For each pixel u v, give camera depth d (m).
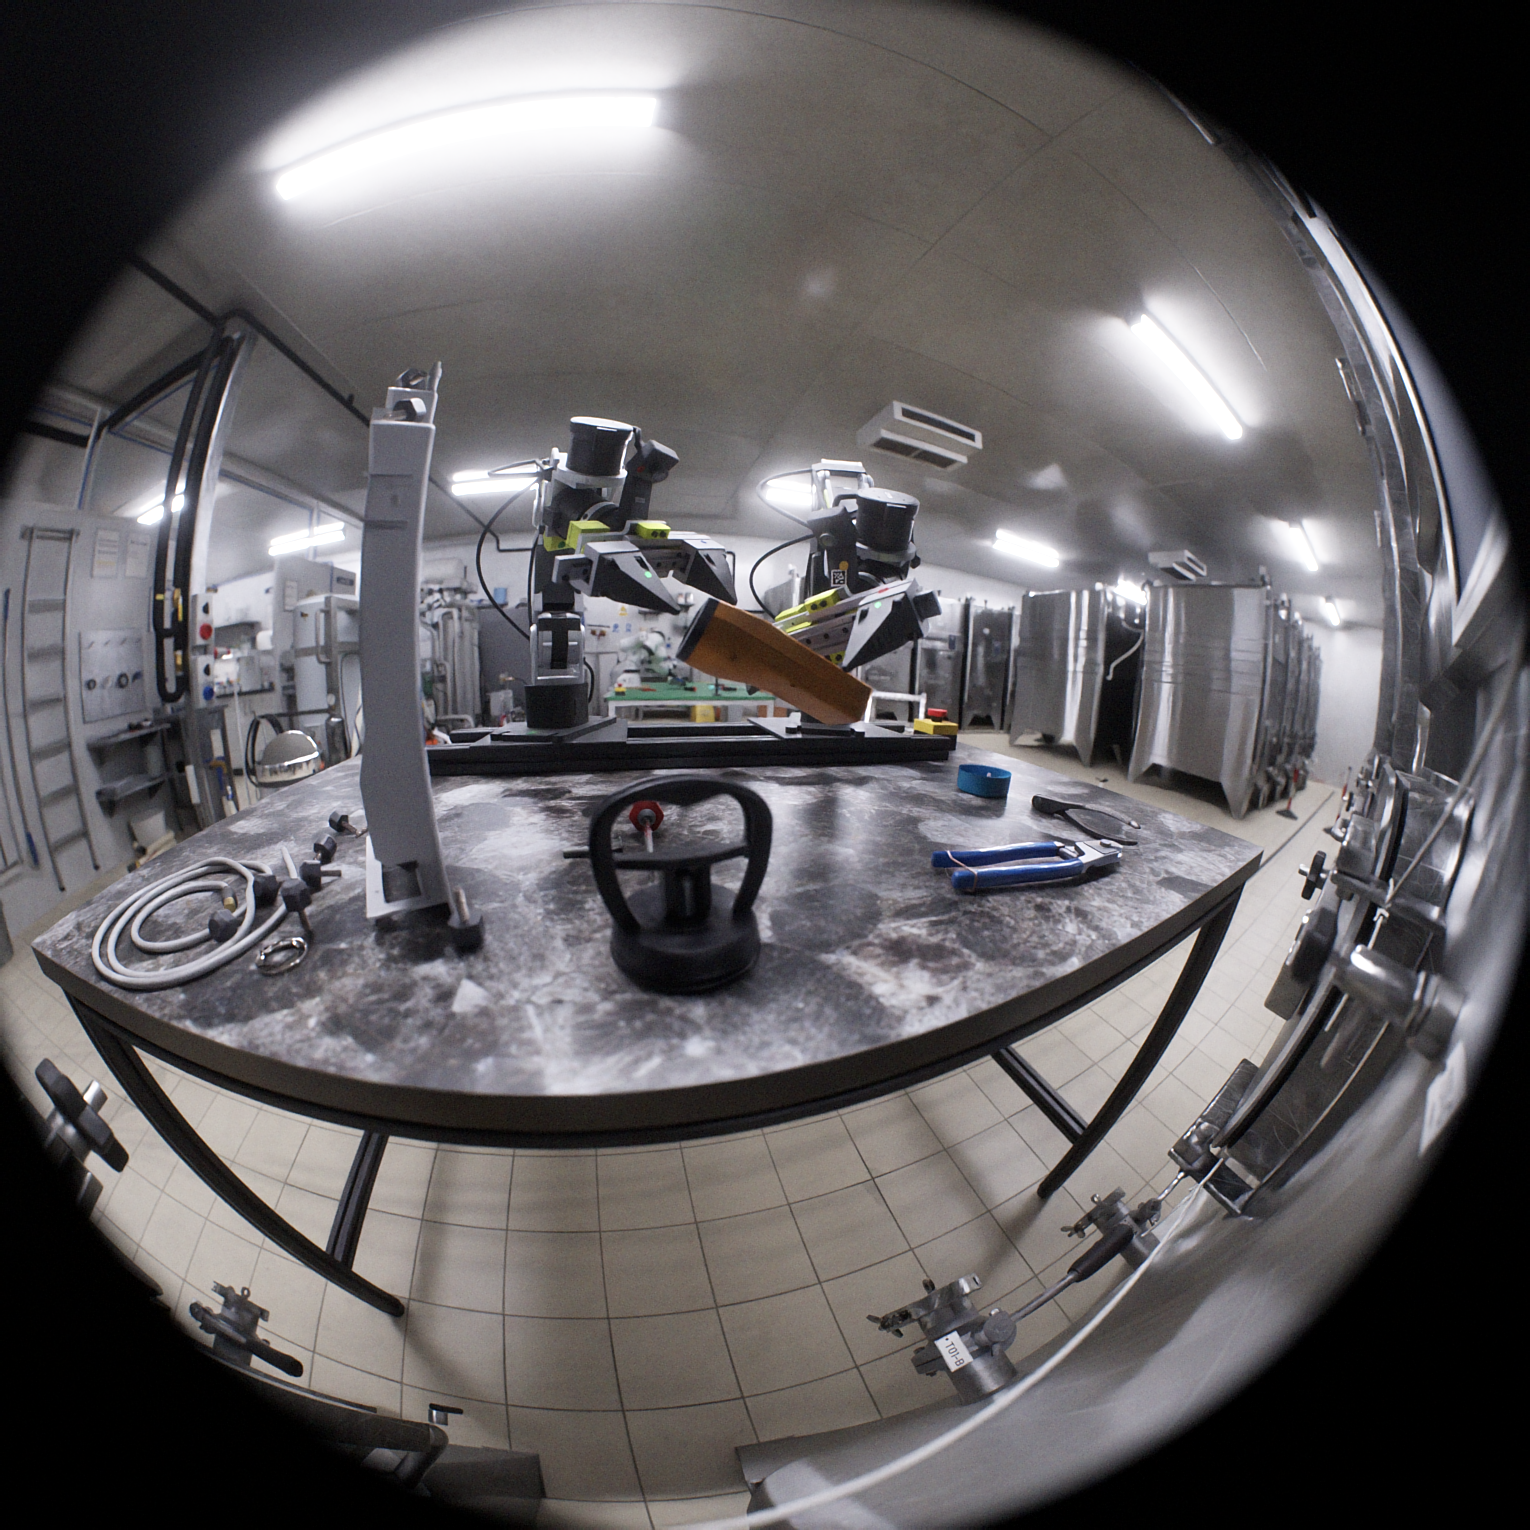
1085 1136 0.480
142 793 1.236
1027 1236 0.443
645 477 0.366
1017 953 0.231
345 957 0.187
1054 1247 0.399
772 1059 0.168
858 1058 0.172
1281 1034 0.160
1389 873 0.077
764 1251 0.506
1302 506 1.541
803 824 0.449
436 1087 0.128
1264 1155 0.098
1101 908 0.267
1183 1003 0.386
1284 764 2.974
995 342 1.635
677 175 0.751
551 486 0.384
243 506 2.425
